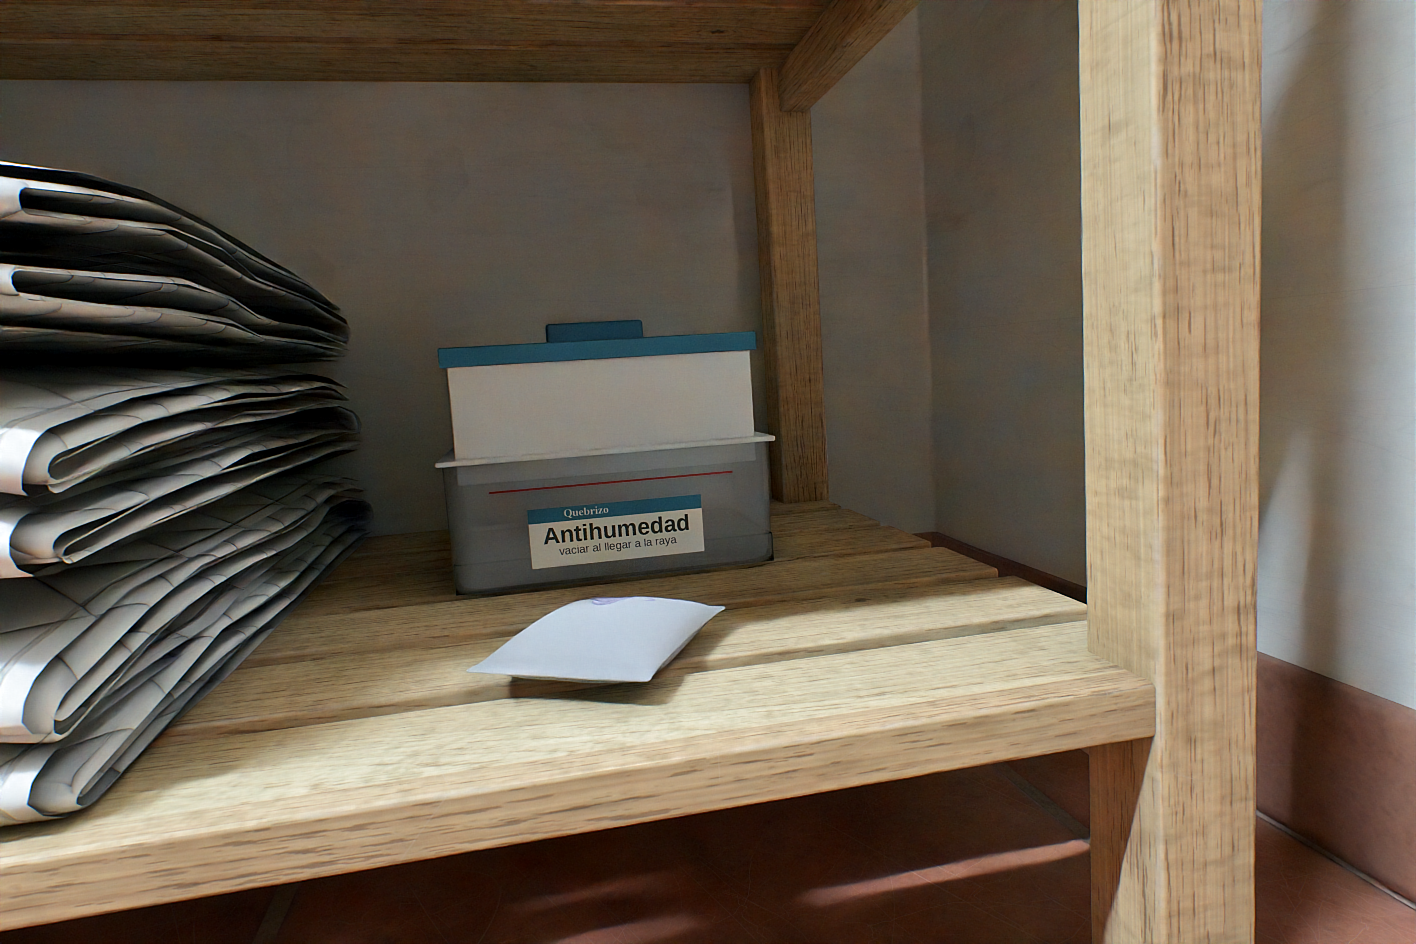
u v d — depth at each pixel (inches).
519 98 28.51
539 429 19.52
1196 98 11.20
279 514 19.58
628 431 19.95
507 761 10.88
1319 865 16.76
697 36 24.90
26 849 9.45
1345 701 16.20
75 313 10.82
